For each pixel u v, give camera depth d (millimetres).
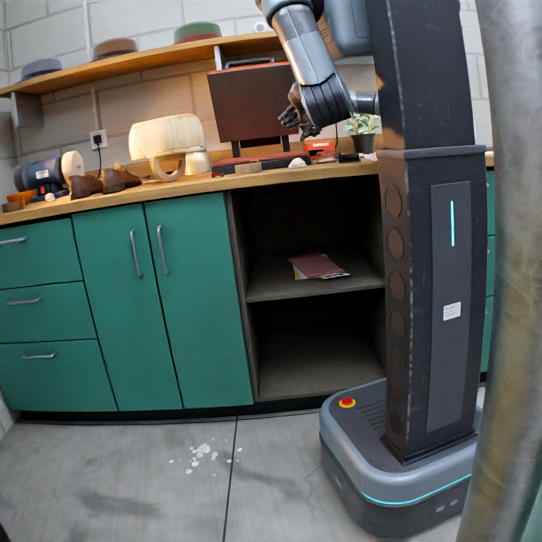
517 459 102
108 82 1910
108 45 1630
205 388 1591
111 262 1471
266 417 1669
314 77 814
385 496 944
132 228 1438
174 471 1403
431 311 882
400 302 905
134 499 1272
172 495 1286
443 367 926
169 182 1549
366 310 2003
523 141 84
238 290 1508
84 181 1489
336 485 1178
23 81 1623
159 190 1388
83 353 1570
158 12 1816
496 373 105
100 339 1551
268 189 2018
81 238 1451
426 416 952
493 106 91
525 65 78
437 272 861
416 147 805
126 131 1974
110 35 1846
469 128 826
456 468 948
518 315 95
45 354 1578
